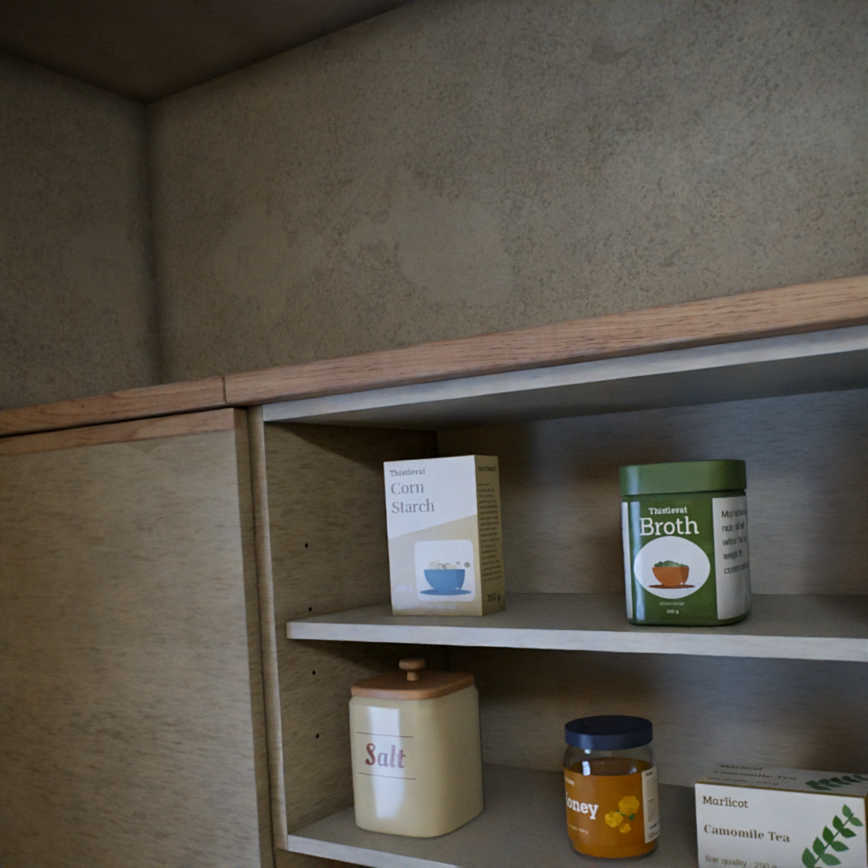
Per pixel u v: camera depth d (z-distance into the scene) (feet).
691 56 3.302
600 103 3.484
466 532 3.008
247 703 3.086
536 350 2.434
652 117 3.385
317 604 3.266
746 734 3.282
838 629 2.360
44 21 3.883
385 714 3.030
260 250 4.380
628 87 3.426
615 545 3.499
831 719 3.133
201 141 4.539
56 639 3.588
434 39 3.838
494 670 3.795
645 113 3.398
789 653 2.294
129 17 3.886
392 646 3.601
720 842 2.582
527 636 2.665
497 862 2.780
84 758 3.537
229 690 3.125
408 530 3.101
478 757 3.190
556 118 3.578
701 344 2.290
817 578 3.133
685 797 3.279
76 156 4.396
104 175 4.518
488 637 2.732
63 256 4.326
